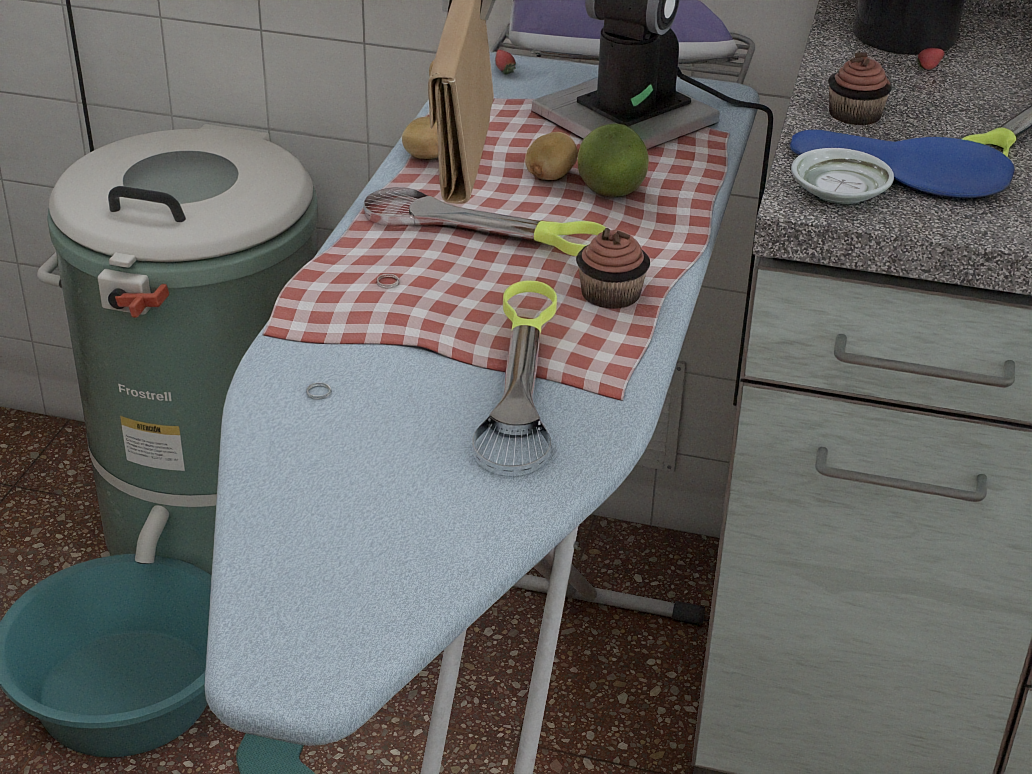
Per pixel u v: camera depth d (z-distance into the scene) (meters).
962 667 1.754
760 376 1.608
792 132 1.630
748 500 1.700
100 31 2.259
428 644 1.081
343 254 1.494
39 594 2.190
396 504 1.198
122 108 2.323
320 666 1.059
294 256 2.069
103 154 2.146
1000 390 1.546
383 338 1.379
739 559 1.749
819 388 1.598
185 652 2.254
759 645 1.812
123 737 2.061
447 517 1.187
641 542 2.477
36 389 2.687
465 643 2.288
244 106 2.268
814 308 1.548
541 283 1.416
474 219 1.523
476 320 1.407
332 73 2.202
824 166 1.546
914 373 1.516
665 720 2.175
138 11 2.225
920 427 1.593
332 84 2.211
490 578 1.134
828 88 1.719
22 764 2.088
